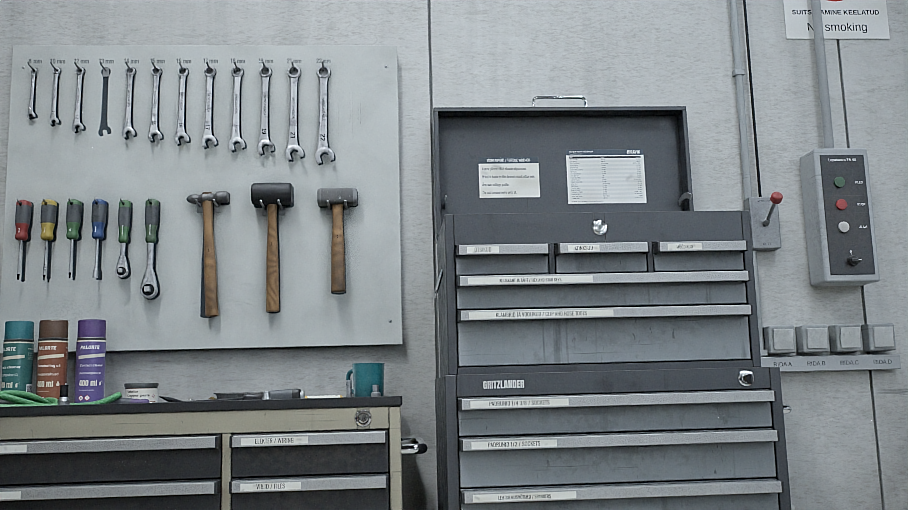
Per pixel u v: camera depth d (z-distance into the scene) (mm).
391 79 2399
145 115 2340
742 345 1942
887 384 2389
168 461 1764
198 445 1741
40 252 2268
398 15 2460
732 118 2477
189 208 2310
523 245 1911
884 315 2418
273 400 1791
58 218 2284
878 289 2429
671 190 2405
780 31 2527
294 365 2295
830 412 2367
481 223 1945
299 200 2332
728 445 1842
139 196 2306
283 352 2298
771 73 2506
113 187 2305
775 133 2479
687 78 2487
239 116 2356
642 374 1852
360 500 1777
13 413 1754
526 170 2388
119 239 2258
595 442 1792
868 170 2385
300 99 2374
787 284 2414
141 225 2295
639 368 1919
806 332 2354
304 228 2321
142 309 2262
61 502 1739
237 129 2330
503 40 2469
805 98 2501
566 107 2380
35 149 2307
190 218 2306
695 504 1819
